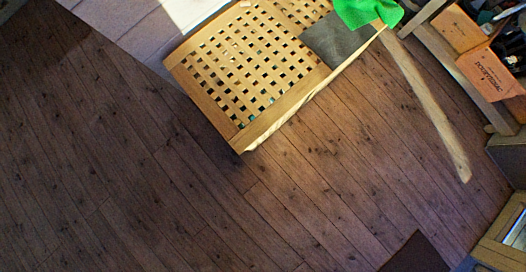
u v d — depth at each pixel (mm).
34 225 1046
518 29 759
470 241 1028
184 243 1044
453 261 1015
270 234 1051
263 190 1081
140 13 478
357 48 644
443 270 1001
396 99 1142
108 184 1083
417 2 997
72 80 1168
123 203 1070
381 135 1115
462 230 1038
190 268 1025
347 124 1123
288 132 1118
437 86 1154
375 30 654
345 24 656
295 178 1089
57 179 1085
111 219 1057
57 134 1121
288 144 1111
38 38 1215
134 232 1049
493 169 1084
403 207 1062
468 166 1088
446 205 1060
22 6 1258
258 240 1047
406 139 1111
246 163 1099
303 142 1111
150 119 1131
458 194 1066
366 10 669
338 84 1152
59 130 1125
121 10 432
